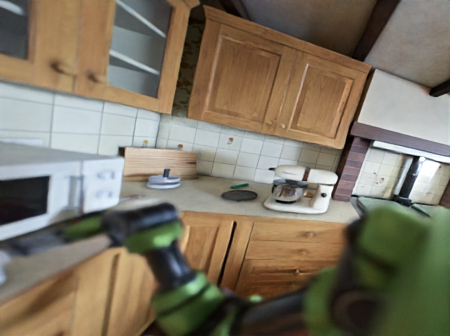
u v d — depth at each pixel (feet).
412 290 0.281
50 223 1.487
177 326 0.913
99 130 2.566
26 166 1.265
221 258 2.533
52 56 1.390
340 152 4.525
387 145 3.724
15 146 1.588
